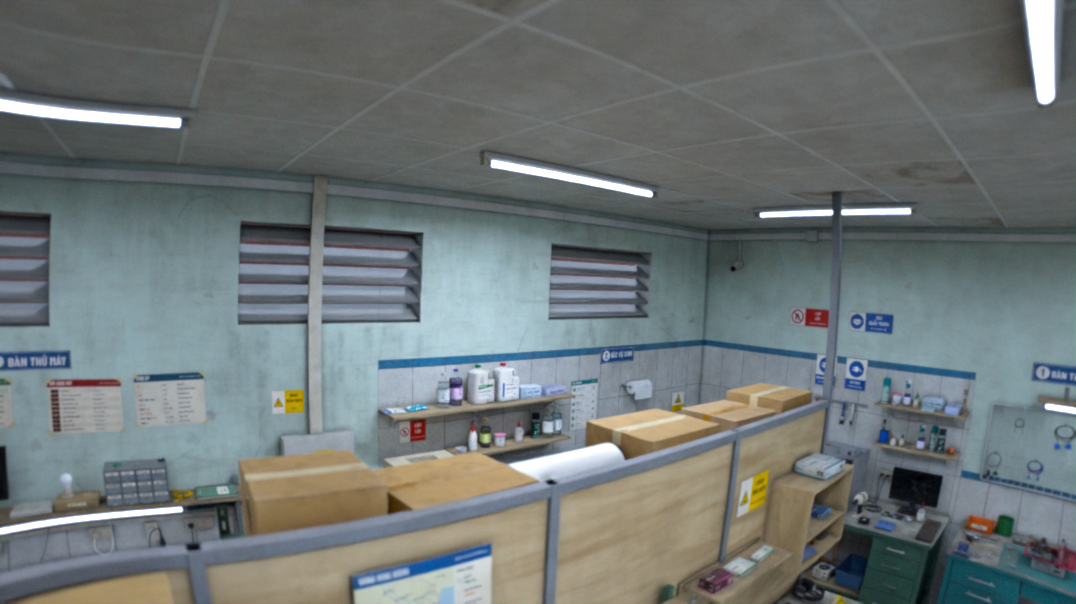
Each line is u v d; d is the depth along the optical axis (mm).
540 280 4317
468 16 1141
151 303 2638
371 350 3500
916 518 3596
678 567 2144
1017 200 2373
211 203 2818
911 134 1648
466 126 2101
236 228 2922
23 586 813
